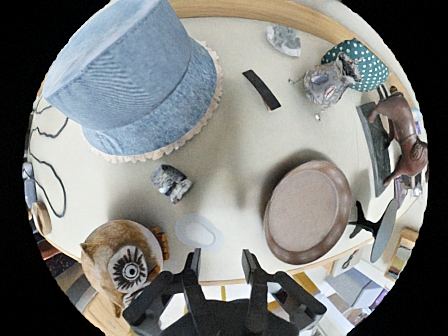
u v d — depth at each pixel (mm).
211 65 176
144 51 75
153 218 193
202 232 197
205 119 191
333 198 211
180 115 161
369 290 542
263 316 55
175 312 1108
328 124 212
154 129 153
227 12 177
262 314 56
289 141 206
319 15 137
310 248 209
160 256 154
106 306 510
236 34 194
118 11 50
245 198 203
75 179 178
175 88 133
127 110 109
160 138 166
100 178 184
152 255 137
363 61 122
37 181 159
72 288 293
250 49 197
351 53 125
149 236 155
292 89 204
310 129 209
